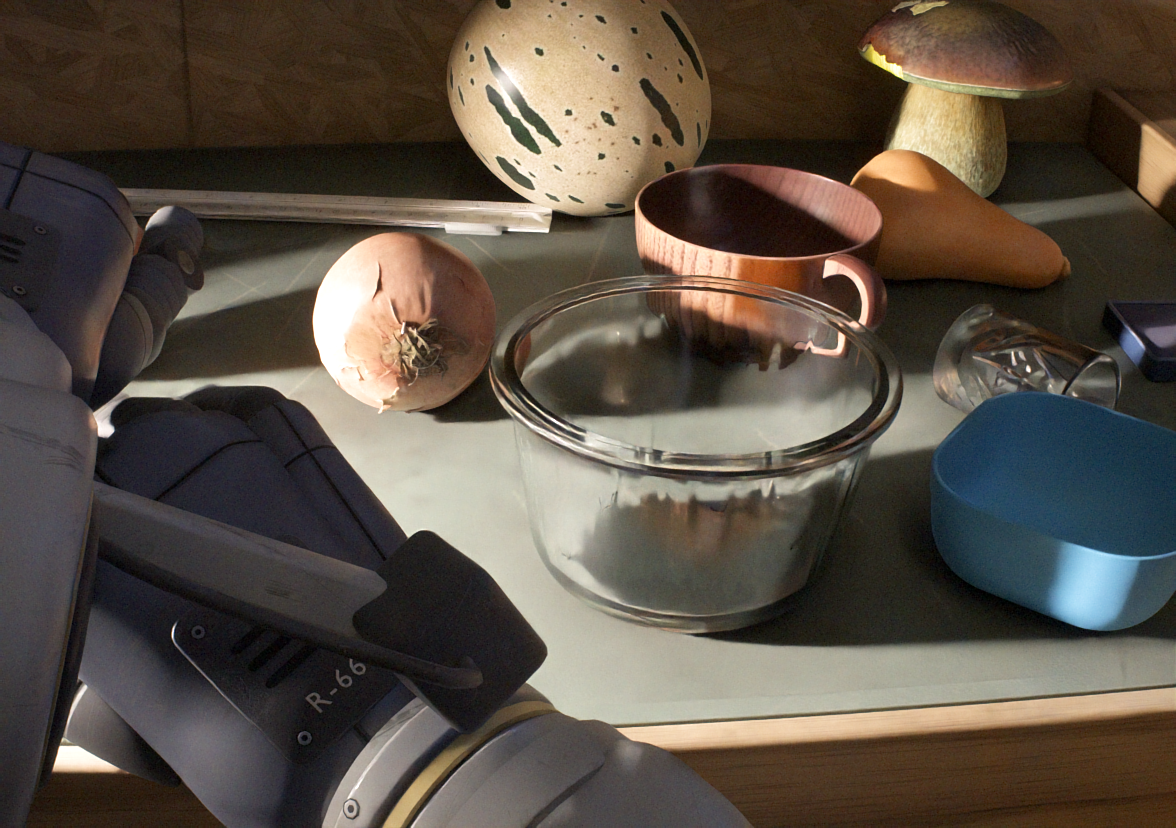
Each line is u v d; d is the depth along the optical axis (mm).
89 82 886
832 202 712
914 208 723
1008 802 495
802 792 481
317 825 286
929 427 641
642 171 785
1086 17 935
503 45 761
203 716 290
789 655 505
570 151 769
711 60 925
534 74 755
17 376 227
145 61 884
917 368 687
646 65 762
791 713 479
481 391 656
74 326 300
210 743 289
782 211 728
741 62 927
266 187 856
